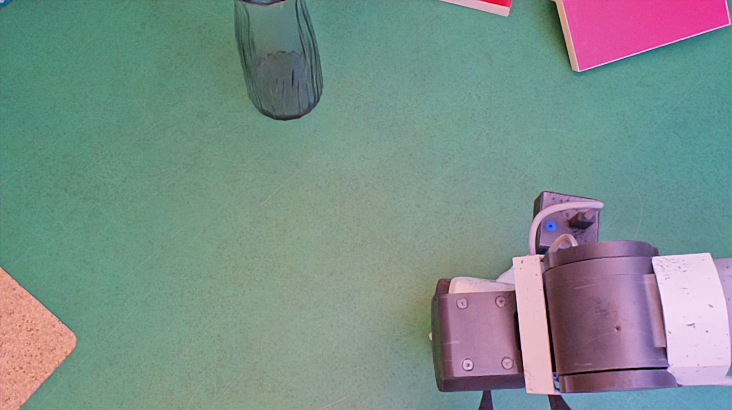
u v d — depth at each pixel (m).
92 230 0.682
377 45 0.756
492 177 0.711
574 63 0.740
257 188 0.700
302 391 0.640
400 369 0.648
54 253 0.674
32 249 0.675
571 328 0.332
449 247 0.687
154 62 0.742
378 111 0.731
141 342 0.650
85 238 0.679
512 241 0.690
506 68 0.751
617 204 0.706
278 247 0.682
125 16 0.759
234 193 0.698
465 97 0.739
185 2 0.766
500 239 0.691
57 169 0.701
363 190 0.703
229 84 0.736
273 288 0.669
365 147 0.718
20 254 0.673
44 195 0.692
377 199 0.700
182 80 0.736
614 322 0.320
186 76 0.738
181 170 0.704
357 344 0.655
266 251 0.680
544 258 0.361
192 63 0.743
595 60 0.737
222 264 0.675
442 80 0.744
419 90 0.740
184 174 0.703
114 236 0.681
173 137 0.715
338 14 0.767
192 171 0.704
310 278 0.673
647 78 0.752
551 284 0.349
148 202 0.693
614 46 0.737
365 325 0.660
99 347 0.647
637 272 0.327
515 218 0.698
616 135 0.730
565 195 0.484
